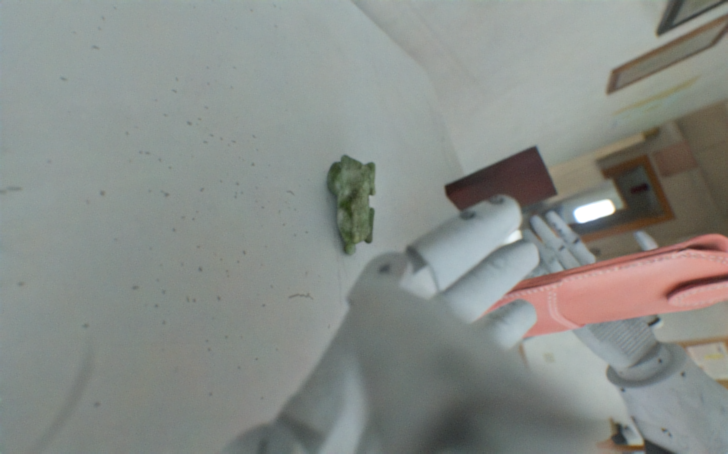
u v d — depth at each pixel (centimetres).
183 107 14.1
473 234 7.7
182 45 15.1
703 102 227.2
